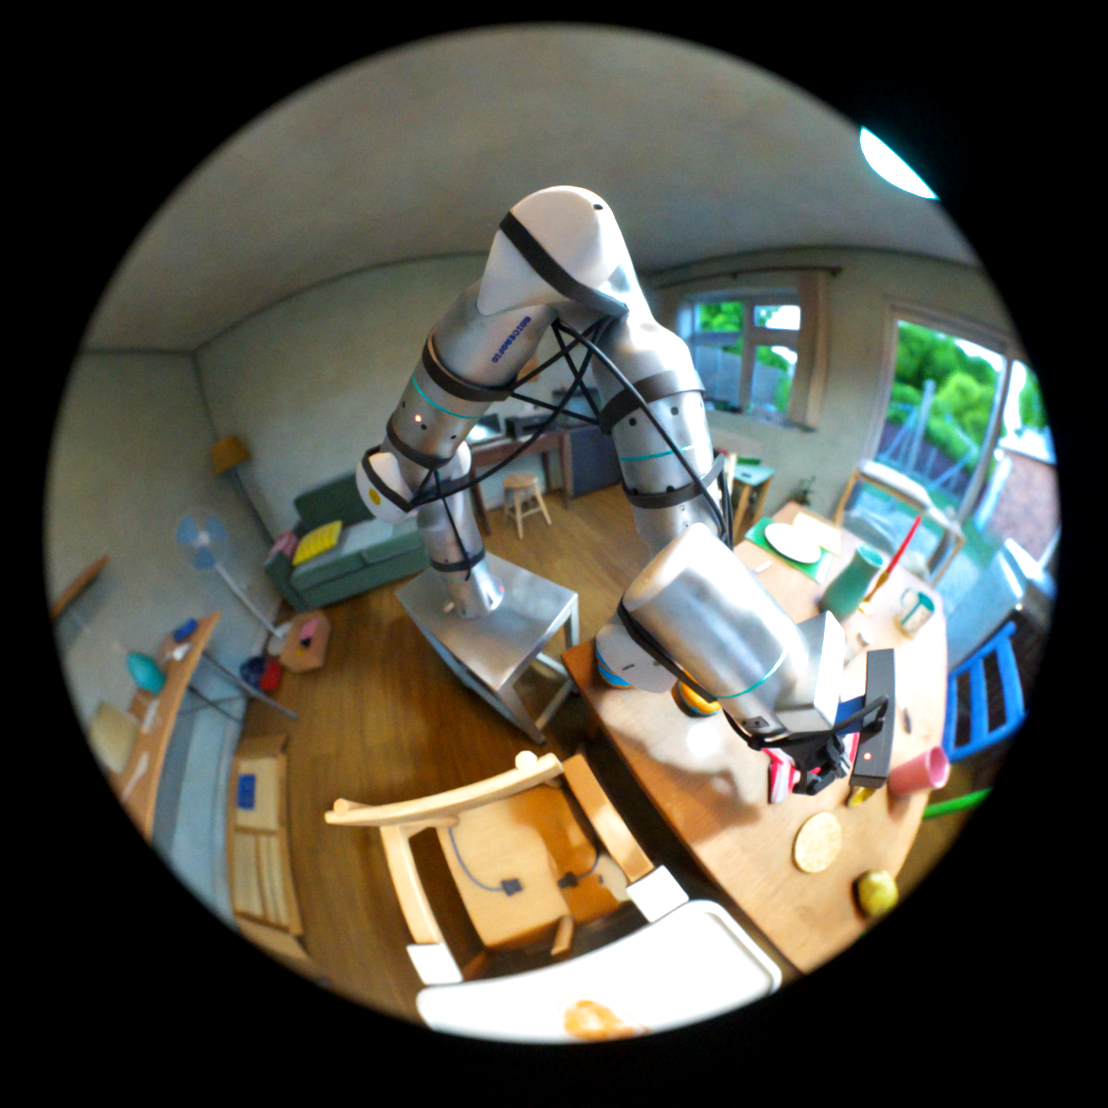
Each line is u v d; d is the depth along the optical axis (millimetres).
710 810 188
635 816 554
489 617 579
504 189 615
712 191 460
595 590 1547
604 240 98
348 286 1029
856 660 275
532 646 506
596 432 2280
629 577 1607
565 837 278
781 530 658
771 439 1647
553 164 448
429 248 1064
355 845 368
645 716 336
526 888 187
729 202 498
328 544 1384
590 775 277
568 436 2216
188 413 587
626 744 303
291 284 710
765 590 151
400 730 867
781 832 115
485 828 293
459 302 163
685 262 1438
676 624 156
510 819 312
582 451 2318
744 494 1517
